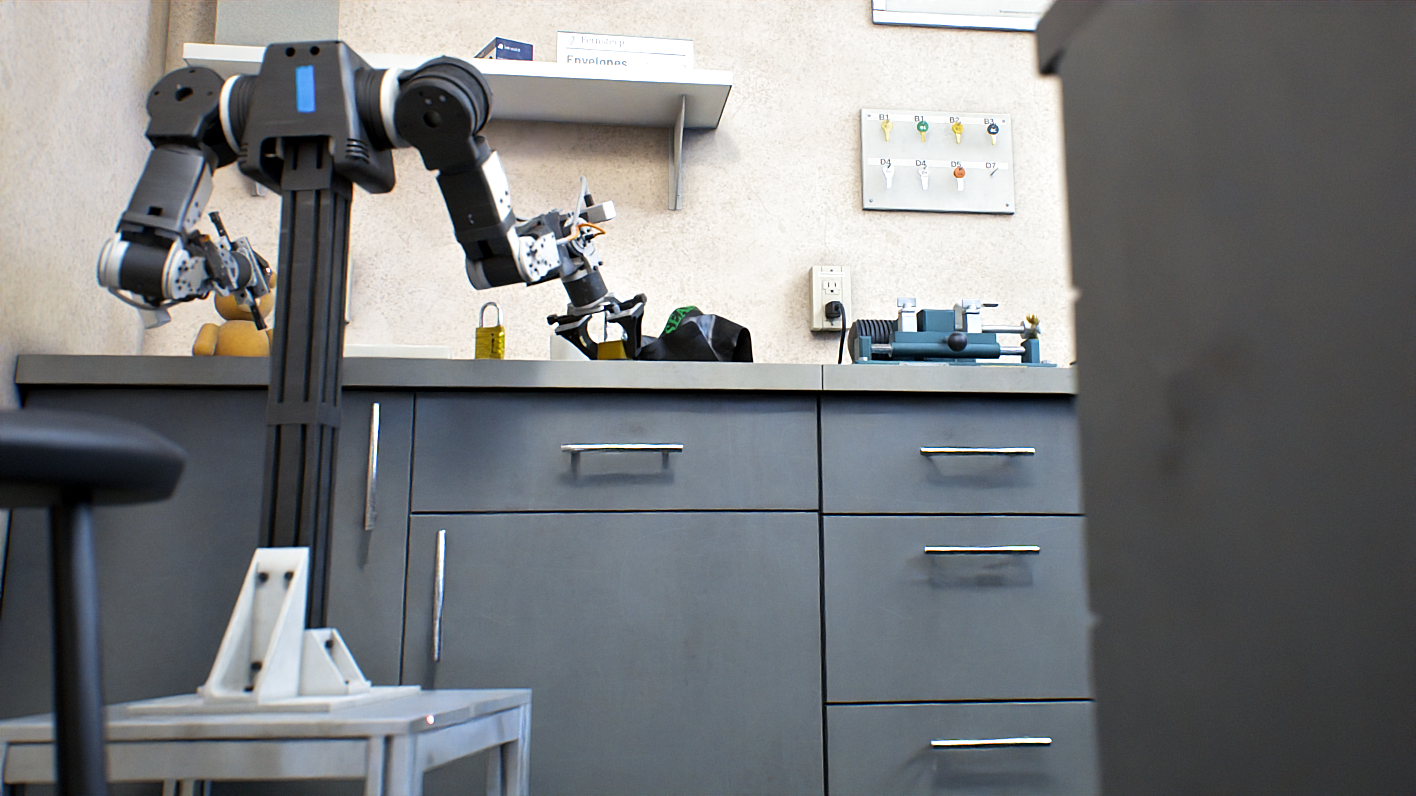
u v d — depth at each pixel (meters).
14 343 1.859
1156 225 0.720
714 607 1.968
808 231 2.649
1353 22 0.549
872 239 2.665
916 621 2.008
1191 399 0.677
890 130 2.704
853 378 2.035
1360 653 0.536
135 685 1.835
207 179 1.703
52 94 1.977
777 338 2.596
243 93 1.694
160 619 1.856
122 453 0.997
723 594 1.974
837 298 2.592
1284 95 0.598
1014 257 2.702
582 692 1.917
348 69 1.677
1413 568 0.504
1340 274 0.553
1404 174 0.514
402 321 2.496
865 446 2.050
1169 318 0.703
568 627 1.932
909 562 2.024
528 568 1.940
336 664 1.610
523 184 2.582
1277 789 0.595
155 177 1.657
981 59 2.779
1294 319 0.586
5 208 1.820
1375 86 0.533
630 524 1.974
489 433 1.970
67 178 2.041
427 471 1.946
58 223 2.009
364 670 1.881
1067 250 0.850
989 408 2.091
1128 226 0.755
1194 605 0.671
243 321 2.234
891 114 2.711
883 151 2.693
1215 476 0.652
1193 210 0.679
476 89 1.698
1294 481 0.584
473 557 1.932
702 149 2.650
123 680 1.835
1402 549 0.511
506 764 1.706
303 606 1.570
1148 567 0.722
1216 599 0.649
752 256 2.621
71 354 1.877
